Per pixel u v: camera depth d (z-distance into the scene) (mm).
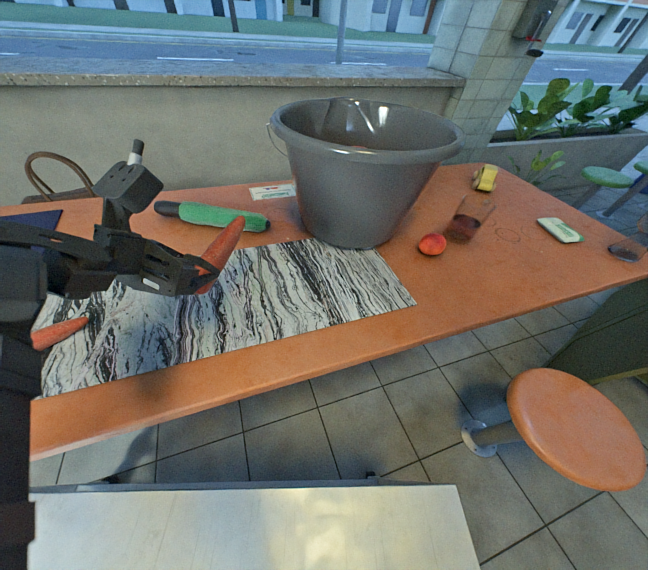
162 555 338
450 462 922
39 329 363
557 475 915
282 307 449
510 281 534
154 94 1104
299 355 394
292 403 1026
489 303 489
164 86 1094
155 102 1126
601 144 2173
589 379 721
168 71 1055
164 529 355
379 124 575
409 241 607
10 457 113
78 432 309
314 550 350
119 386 347
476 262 569
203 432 939
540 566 759
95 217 597
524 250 610
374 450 933
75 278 215
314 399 1041
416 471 898
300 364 384
